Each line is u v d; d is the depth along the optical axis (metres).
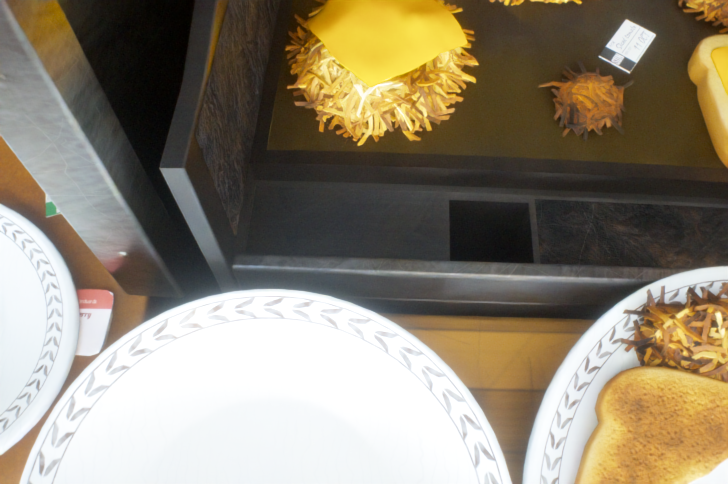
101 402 0.312
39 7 0.207
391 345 0.320
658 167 0.385
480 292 0.363
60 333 0.357
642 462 0.291
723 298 0.313
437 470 0.304
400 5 0.413
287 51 0.437
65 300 0.367
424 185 0.404
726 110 0.382
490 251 0.464
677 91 0.414
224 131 0.324
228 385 0.334
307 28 0.436
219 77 0.310
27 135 0.248
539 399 0.357
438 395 0.309
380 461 0.319
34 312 0.370
